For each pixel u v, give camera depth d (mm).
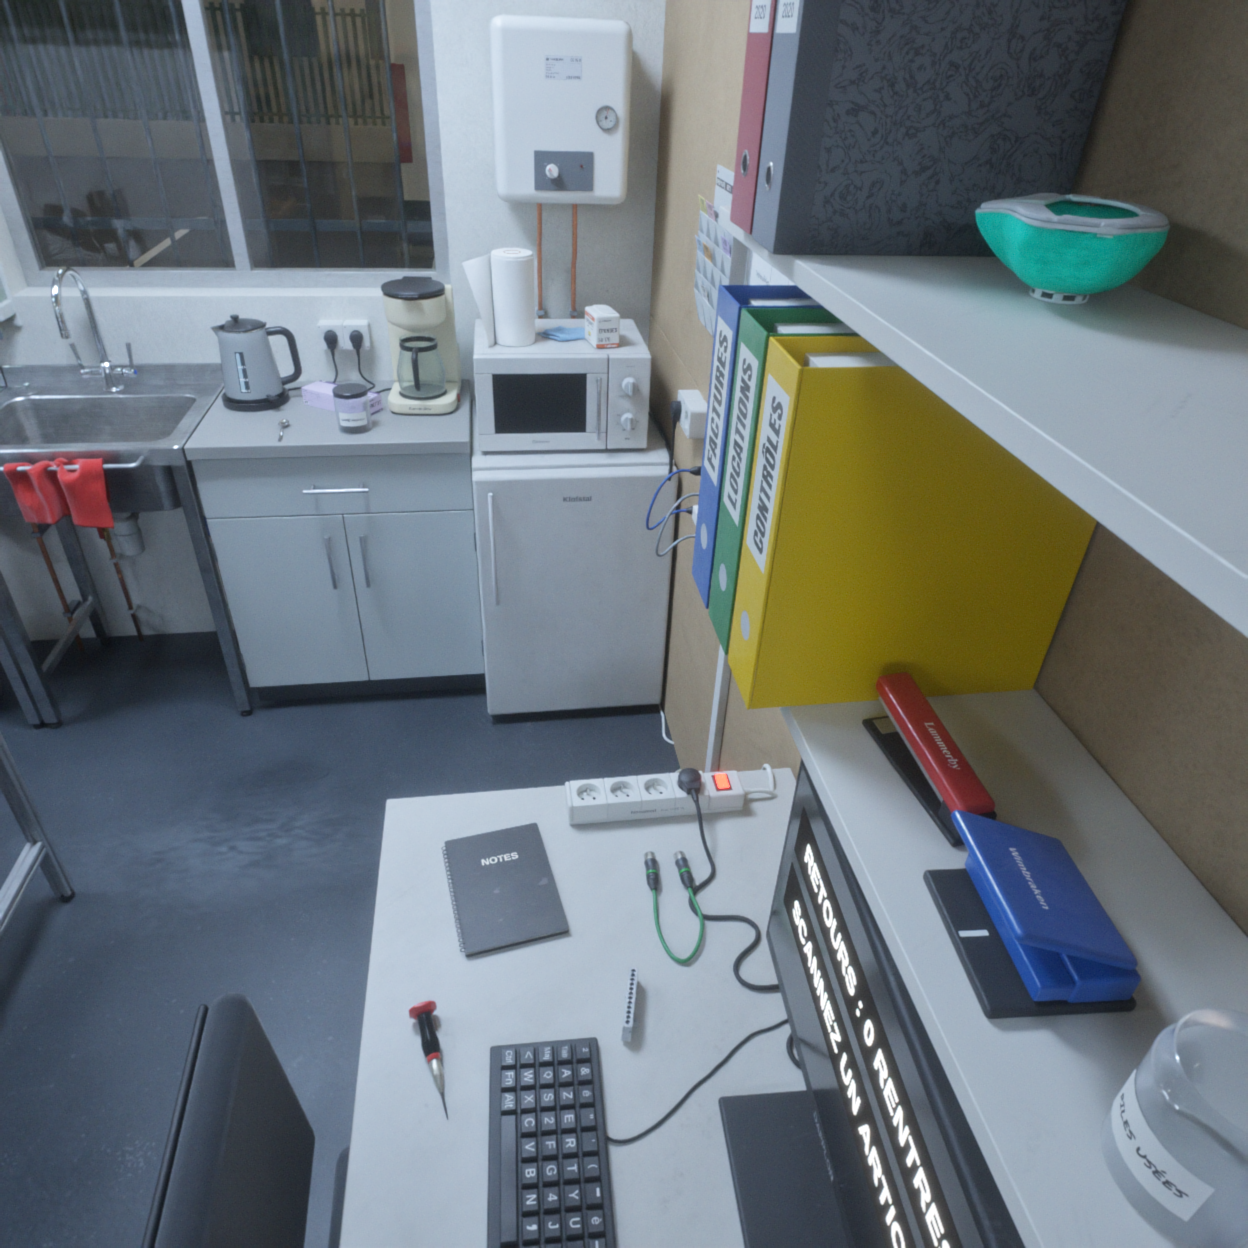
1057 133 710
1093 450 396
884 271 696
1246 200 583
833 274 681
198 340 2552
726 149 1781
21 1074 1785
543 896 1285
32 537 2811
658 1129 1028
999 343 536
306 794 2460
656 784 1460
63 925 2080
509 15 2027
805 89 669
